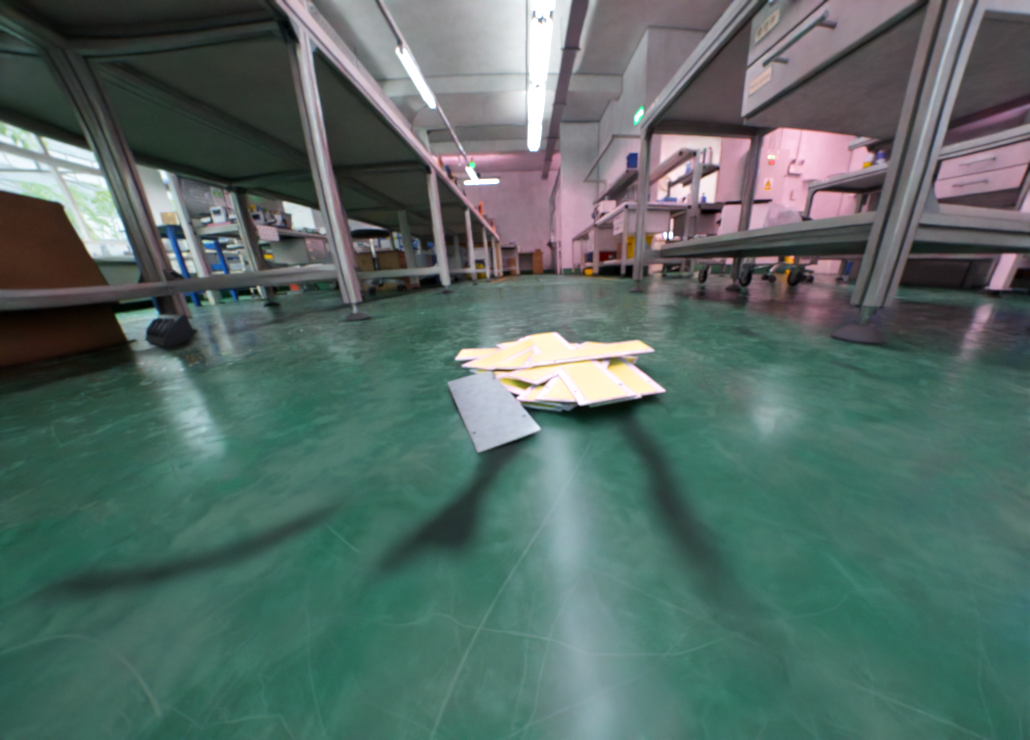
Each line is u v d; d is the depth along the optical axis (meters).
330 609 0.107
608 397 0.240
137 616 0.096
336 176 1.680
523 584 0.118
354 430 0.242
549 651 0.095
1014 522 0.125
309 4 1.393
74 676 0.077
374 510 0.157
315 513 0.153
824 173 4.525
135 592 0.104
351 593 0.113
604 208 5.034
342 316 1.029
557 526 0.146
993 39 0.366
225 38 0.601
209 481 0.178
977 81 0.455
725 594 0.109
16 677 0.077
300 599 0.110
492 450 0.209
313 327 0.814
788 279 1.798
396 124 1.192
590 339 0.527
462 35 3.657
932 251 0.700
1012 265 1.153
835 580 0.111
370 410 0.278
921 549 0.119
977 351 0.402
